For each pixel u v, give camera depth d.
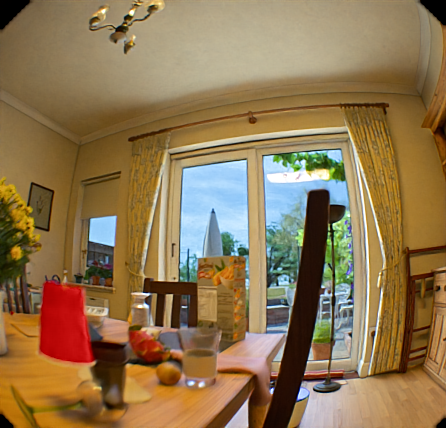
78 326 0.300
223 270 1.035
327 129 2.627
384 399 1.324
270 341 0.939
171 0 1.526
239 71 2.543
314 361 2.391
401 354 1.842
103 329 1.021
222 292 1.021
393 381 1.612
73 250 3.366
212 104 3.065
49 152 3.145
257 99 2.902
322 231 0.353
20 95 2.277
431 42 1.246
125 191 3.217
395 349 1.838
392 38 1.611
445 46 0.793
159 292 1.435
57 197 3.323
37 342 0.585
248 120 2.886
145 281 1.482
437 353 1.370
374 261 2.209
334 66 2.306
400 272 1.987
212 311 1.037
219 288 1.033
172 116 3.232
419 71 1.921
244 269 1.052
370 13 1.384
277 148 2.957
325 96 2.660
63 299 0.297
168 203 3.173
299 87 2.729
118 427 0.258
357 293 2.399
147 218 2.872
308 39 1.977
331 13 1.562
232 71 2.545
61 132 3.327
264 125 2.814
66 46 1.786
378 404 1.279
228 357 0.717
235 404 0.432
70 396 0.317
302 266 0.352
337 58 2.172
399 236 2.050
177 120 3.191
